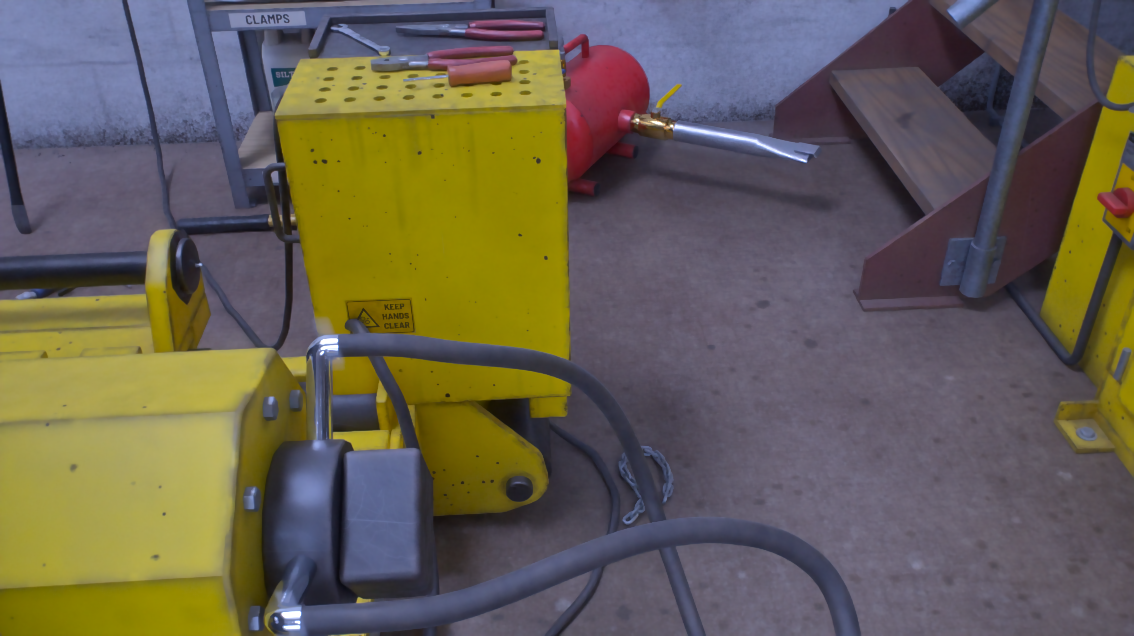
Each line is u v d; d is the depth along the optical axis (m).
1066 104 1.853
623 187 2.451
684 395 1.782
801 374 1.825
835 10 2.599
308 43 2.408
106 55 2.574
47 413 0.619
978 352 1.869
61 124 2.671
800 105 2.590
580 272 2.131
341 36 1.353
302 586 0.610
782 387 1.795
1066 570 1.439
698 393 1.786
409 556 0.657
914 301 1.999
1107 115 1.704
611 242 2.233
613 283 2.093
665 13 2.581
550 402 1.428
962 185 2.005
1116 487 1.574
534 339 1.328
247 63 2.561
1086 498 1.555
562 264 1.264
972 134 2.201
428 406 1.389
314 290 1.268
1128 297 1.667
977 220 1.916
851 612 0.671
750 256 2.170
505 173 1.189
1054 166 1.859
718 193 2.414
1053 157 1.848
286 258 1.606
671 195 2.411
